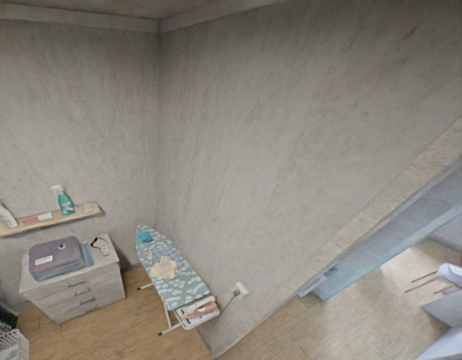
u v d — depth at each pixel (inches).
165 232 78.37
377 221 19.91
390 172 18.35
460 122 14.22
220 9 27.99
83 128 48.78
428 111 15.52
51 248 61.83
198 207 50.48
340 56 19.00
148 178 67.86
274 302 36.09
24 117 42.45
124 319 82.76
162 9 33.25
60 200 54.67
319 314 86.00
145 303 88.56
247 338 77.76
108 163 57.85
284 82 24.03
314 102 21.95
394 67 16.34
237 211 38.15
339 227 23.45
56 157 50.64
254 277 39.49
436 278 84.78
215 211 44.50
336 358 72.87
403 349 75.66
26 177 50.79
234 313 50.37
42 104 42.27
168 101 48.11
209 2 29.26
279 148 27.05
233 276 45.86
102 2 30.36
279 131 26.35
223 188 39.76
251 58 26.76
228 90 31.62
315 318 84.57
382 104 17.54
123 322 81.78
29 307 86.13
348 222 22.16
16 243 62.82
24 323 80.75
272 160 28.49
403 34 15.48
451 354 63.32
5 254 63.84
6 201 52.71
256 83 27.18
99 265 64.07
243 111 30.33
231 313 51.70
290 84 23.52
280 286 34.22
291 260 30.68
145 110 52.21
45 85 40.42
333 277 84.54
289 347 75.50
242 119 30.92
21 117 42.23
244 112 30.23
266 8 23.37
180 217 61.83
